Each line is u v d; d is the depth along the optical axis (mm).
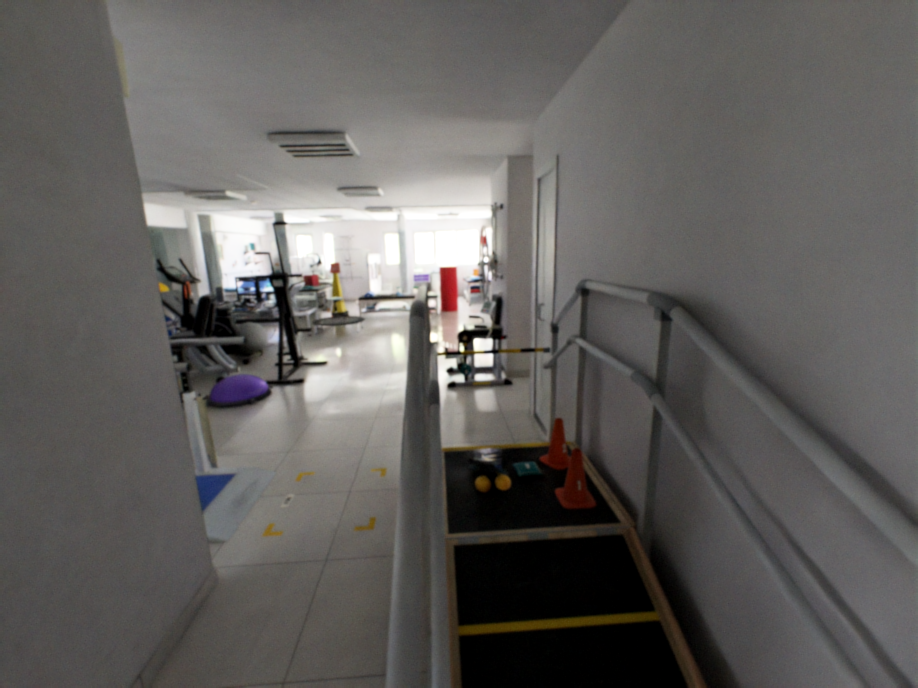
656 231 1497
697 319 1282
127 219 1469
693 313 1300
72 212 1246
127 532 1413
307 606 1793
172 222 8006
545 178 2935
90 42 1337
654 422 1451
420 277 12711
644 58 1533
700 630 1328
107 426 1345
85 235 1289
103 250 1357
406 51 1988
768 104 983
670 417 1273
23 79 1111
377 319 9280
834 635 867
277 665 1539
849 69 791
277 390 4640
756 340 1048
